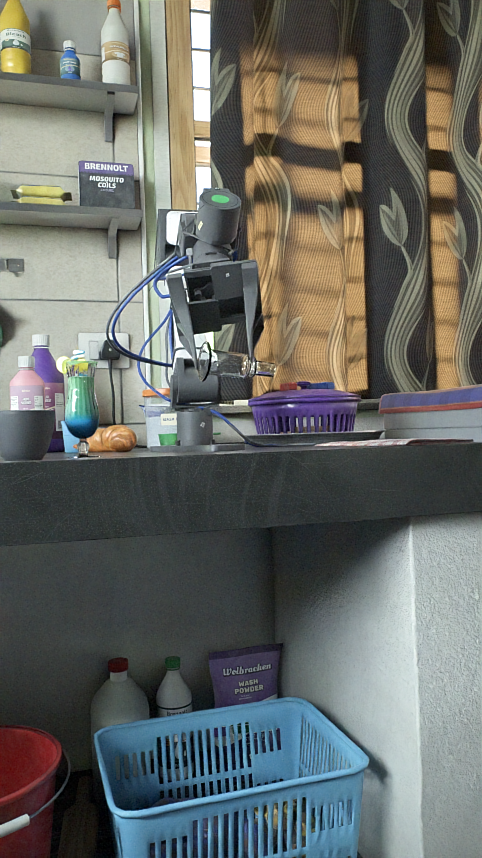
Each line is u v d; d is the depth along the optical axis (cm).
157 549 169.2
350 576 130.7
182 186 171.7
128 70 159.6
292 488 99.5
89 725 164.3
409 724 110.6
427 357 176.0
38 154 161.7
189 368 114.4
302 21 168.5
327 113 169.1
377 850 122.8
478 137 177.6
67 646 163.0
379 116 176.1
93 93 156.7
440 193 185.6
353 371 177.6
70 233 163.5
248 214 161.4
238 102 160.2
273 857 109.5
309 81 168.7
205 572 172.5
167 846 103.5
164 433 144.8
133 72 168.0
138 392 167.5
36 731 119.9
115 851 121.9
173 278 86.0
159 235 122.2
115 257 165.8
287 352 171.1
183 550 171.0
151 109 169.9
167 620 169.7
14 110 160.3
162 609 169.4
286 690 169.1
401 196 174.4
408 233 174.5
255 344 90.2
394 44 174.0
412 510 104.9
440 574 109.6
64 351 162.8
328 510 101.0
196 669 171.6
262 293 170.8
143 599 168.1
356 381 178.1
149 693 168.3
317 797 110.8
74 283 163.6
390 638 115.9
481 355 178.1
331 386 140.1
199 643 171.8
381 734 120.2
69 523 90.9
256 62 171.4
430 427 145.2
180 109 171.7
